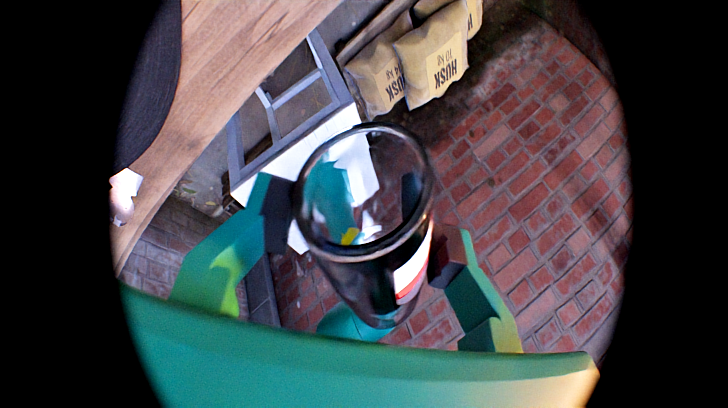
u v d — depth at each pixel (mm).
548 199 1147
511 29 1533
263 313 1576
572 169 1132
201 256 60
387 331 543
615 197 998
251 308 1628
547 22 1430
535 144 1251
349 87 1599
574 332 932
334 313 564
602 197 1031
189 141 345
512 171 1265
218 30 277
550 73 1330
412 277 82
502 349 76
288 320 1556
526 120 1315
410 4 1310
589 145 1124
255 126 1458
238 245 69
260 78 343
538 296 1042
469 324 96
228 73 316
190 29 259
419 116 1622
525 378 64
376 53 1297
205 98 320
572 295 981
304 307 1539
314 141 616
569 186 1118
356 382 51
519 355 70
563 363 72
